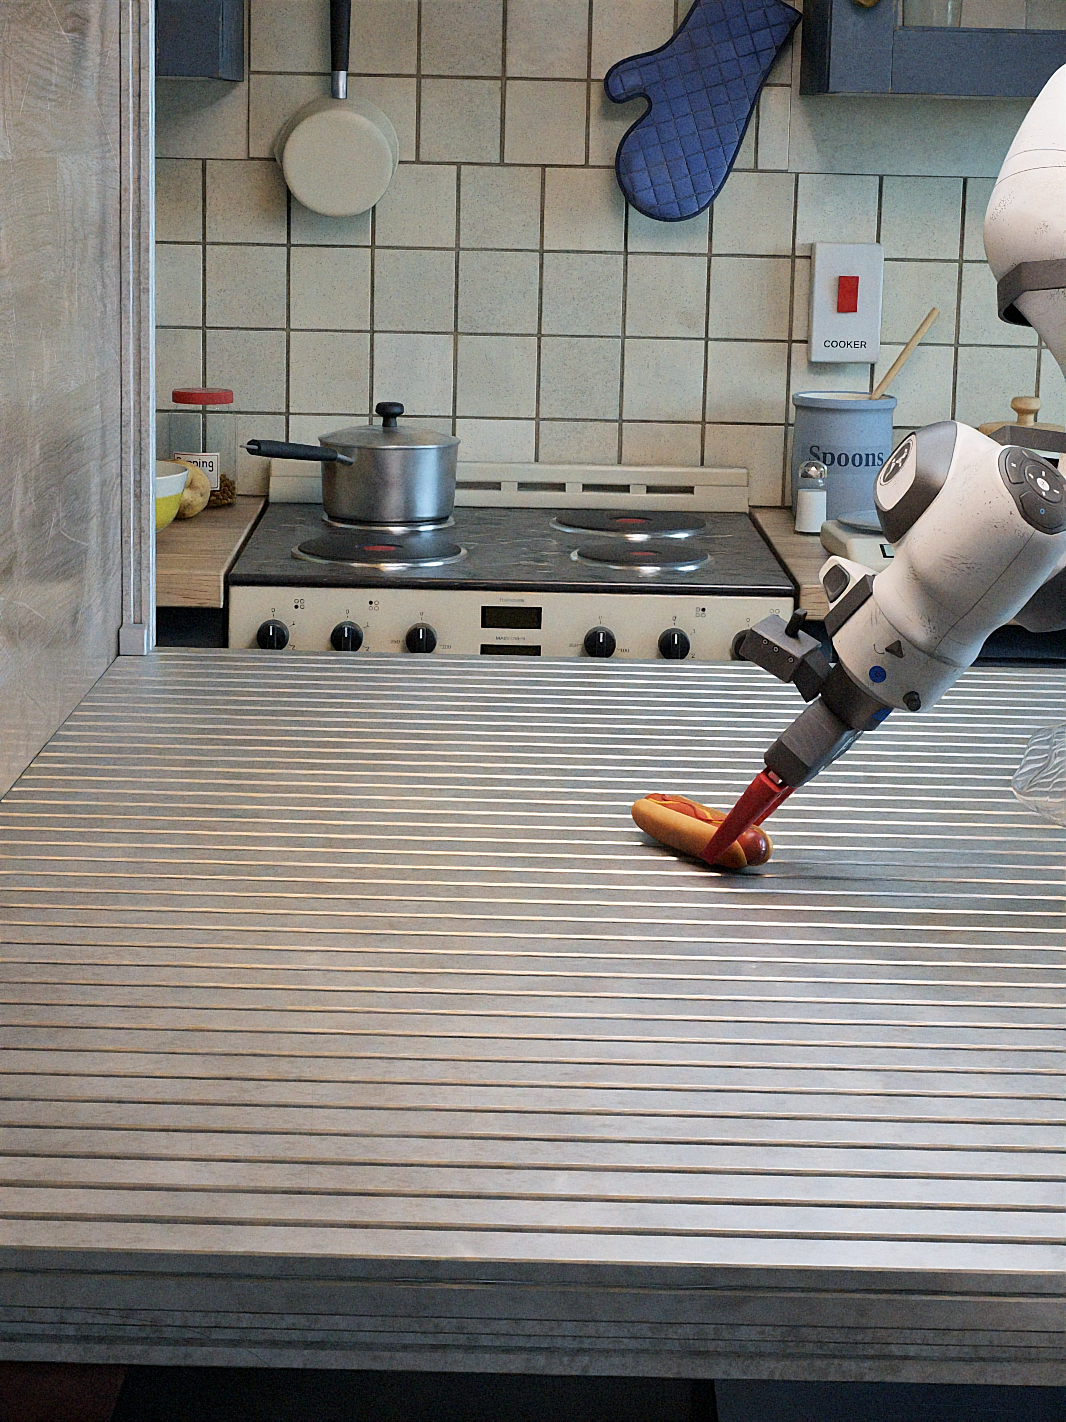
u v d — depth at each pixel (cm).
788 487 364.3
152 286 279.6
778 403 362.1
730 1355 136.8
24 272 227.2
